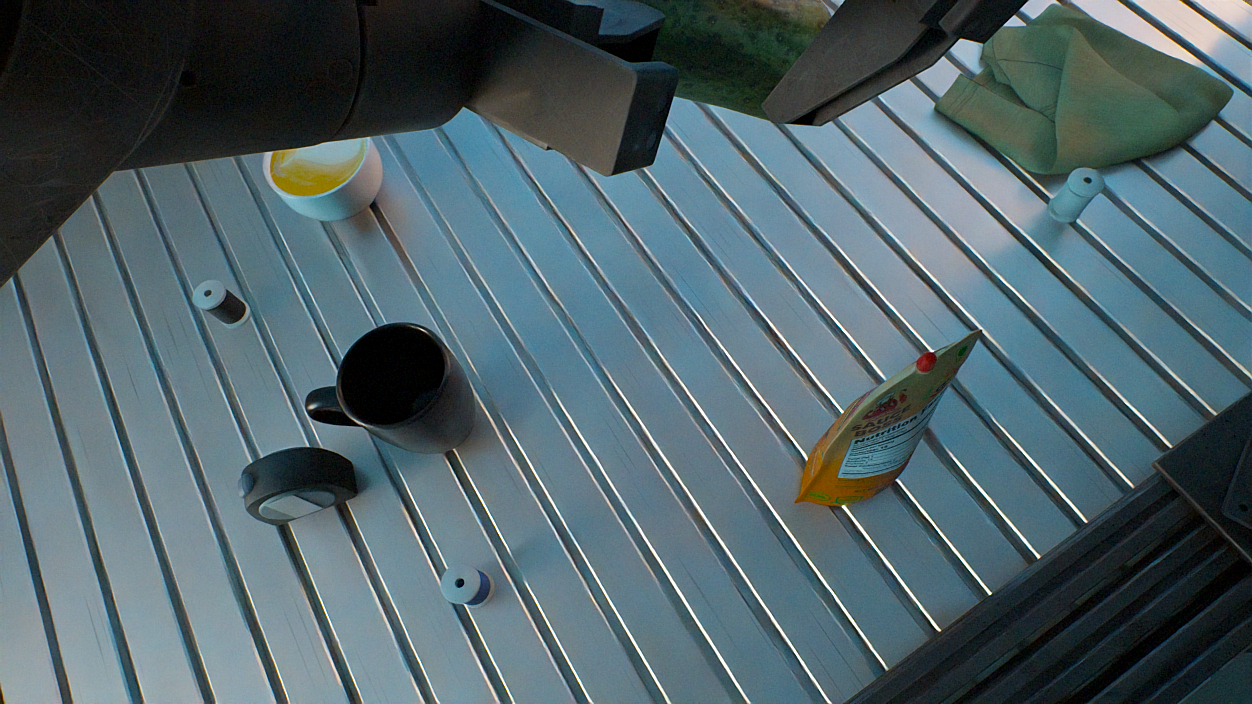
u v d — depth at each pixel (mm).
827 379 585
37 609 559
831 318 609
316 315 660
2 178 115
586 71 167
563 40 167
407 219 681
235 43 129
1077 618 477
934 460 552
